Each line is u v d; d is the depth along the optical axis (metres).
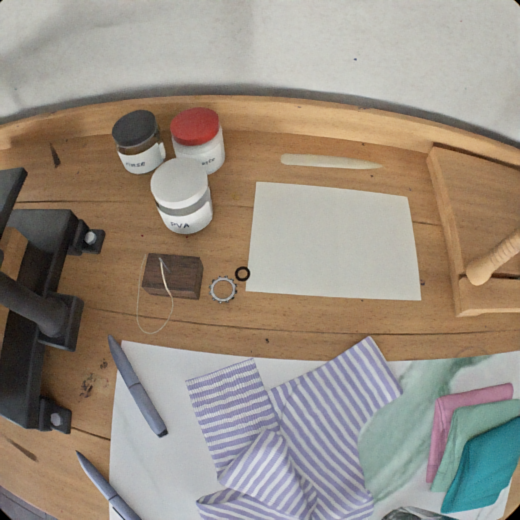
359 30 0.322
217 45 0.368
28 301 0.231
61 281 0.365
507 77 0.310
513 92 0.330
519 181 0.399
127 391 0.309
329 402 0.301
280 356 0.331
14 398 0.248
